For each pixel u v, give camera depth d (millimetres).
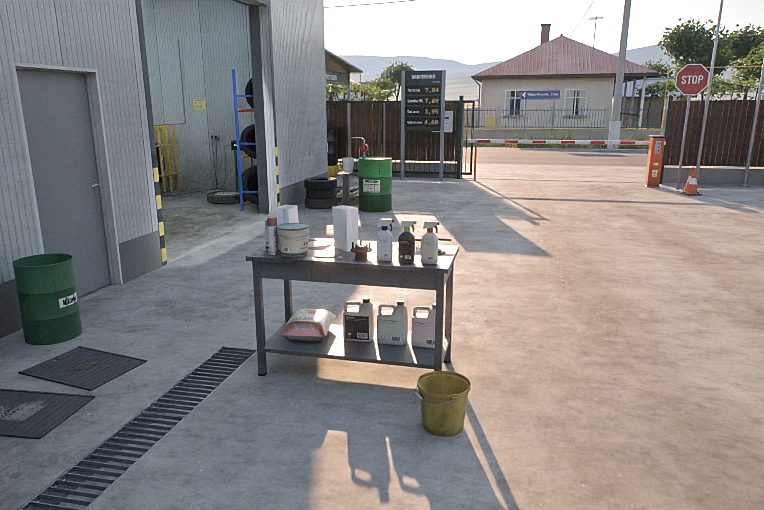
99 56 5551
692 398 3713
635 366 4155
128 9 5913
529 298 5588
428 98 13701
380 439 3251
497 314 5165
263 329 3942
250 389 3819
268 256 3776
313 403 3639
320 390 3803
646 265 6718
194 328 4854
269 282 6091
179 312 5225
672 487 2861
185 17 11939
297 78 10295
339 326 4342
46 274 4423
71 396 3730
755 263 6800
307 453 3124
